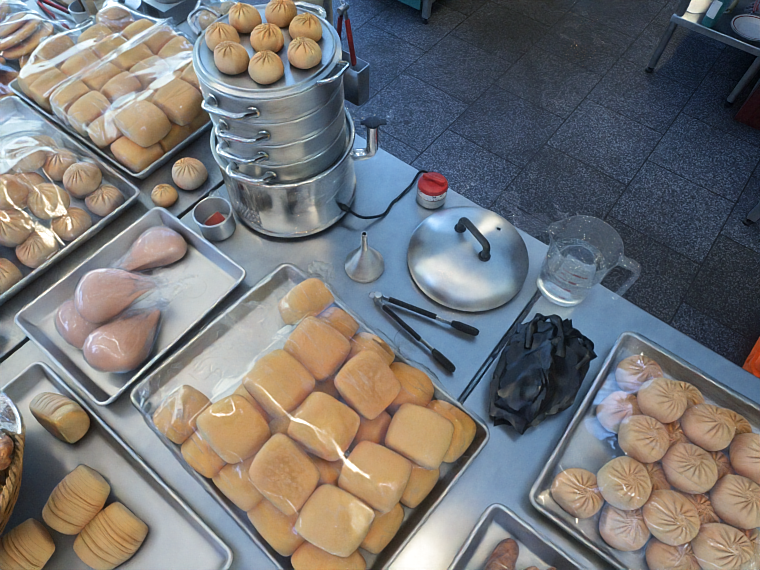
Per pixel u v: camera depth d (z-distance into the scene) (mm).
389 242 1184
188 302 1096
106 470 921
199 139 1345
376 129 1102
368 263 1100
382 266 1132
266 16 942
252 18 926
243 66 875
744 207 2148
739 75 2583
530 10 2847
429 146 2308
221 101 893
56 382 977
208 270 1137
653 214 2124
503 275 1070
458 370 1027
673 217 2117
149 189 1258
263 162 994
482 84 2526
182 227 1153
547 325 1036
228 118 857
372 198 1249
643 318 1090
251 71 860
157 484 884
